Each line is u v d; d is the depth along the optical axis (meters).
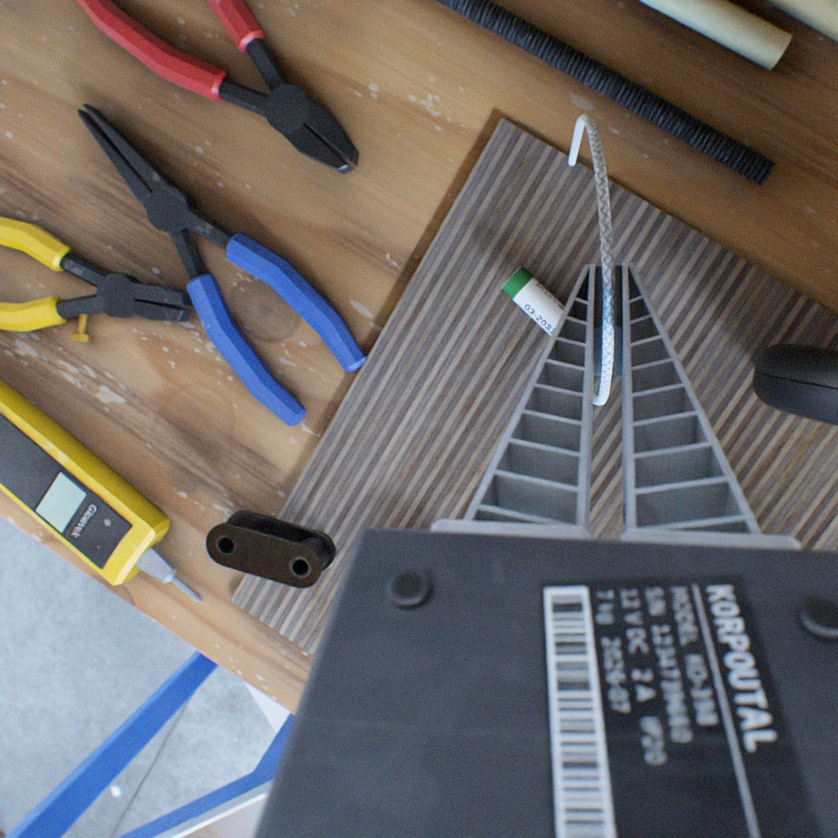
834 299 0.335
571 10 0.339
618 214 0.345
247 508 0.401
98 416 0.410
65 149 0.392
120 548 0.389
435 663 0.091
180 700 0.949
